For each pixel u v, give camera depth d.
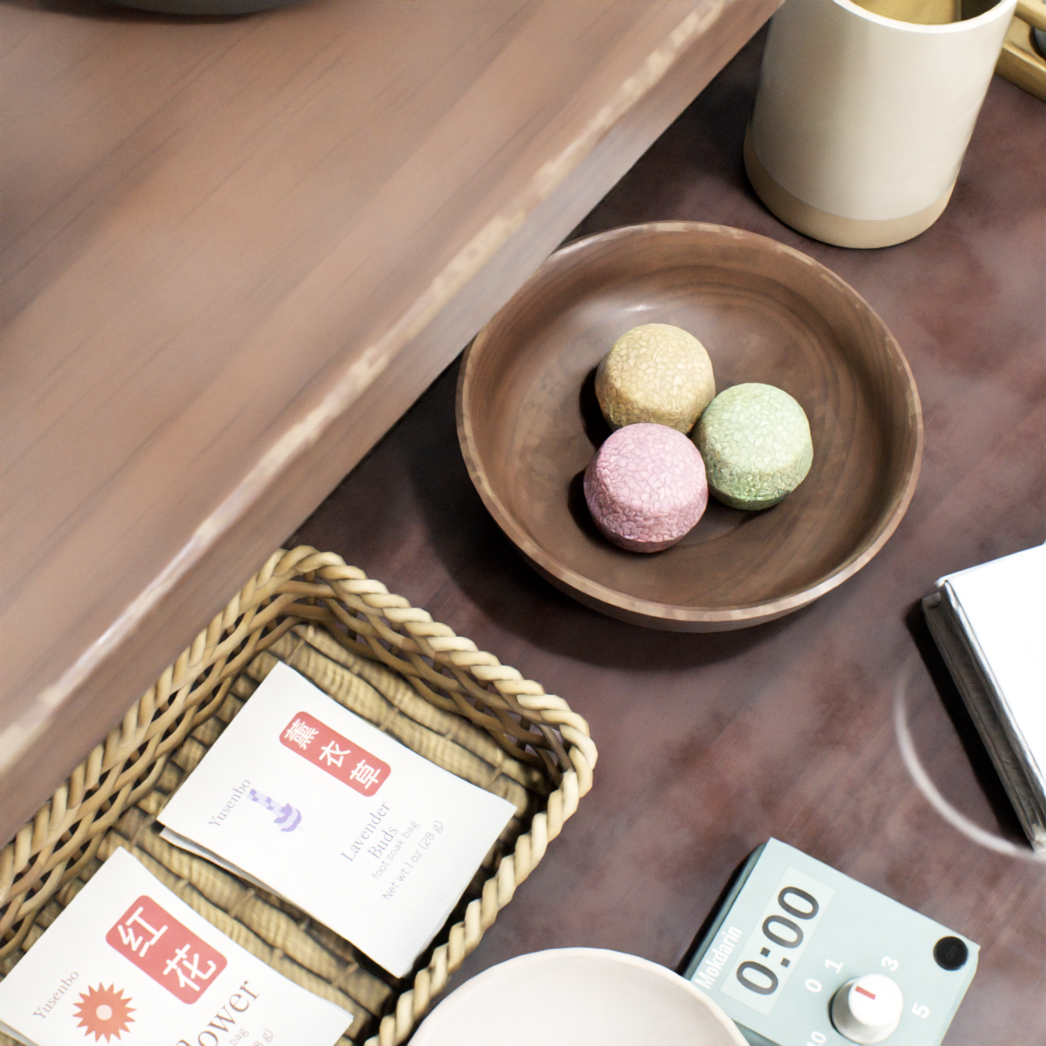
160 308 0.275
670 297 0.817
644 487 0.731
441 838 0.683
